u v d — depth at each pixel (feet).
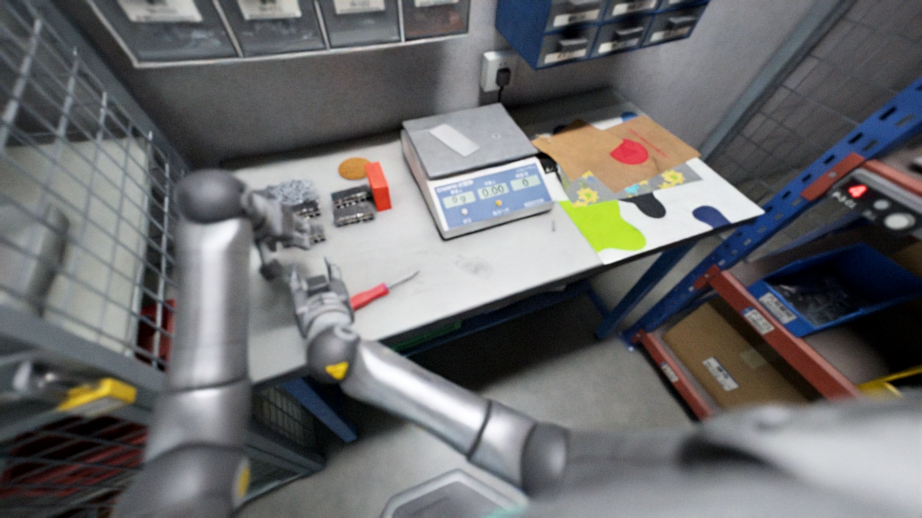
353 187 2.807
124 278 1.970
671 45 3.942
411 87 3.158
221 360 1.334
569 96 3.881
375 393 1.478
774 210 3.089
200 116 2.756
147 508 1.152
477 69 3.265
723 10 3.872
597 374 4.985
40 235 2.089
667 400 4.848
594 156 3.298
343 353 1.492
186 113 2.714
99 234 2.121
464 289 2.438
